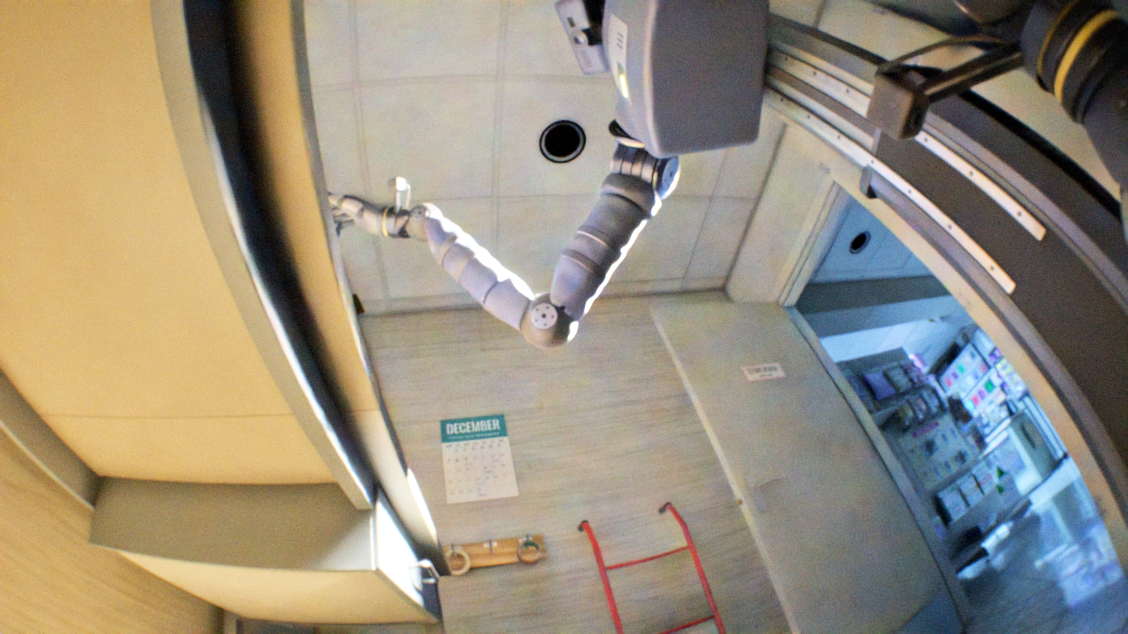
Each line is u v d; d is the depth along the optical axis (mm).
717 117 554
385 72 1560
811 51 442
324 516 487
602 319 2608
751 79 521
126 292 258
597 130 1977
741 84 524
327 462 408
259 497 482
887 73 149
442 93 1689
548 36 1620
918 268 3459
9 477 225
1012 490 2474
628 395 2229
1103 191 169
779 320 2272
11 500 216
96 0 114
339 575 478
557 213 2255
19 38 86
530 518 1708
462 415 2031
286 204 263
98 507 376
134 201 216
